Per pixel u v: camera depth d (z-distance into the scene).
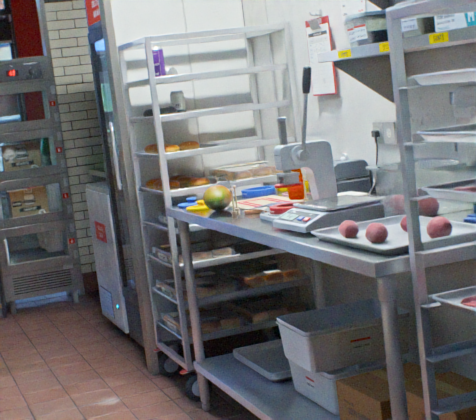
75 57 7.107
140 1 4.755
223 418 4.151
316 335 3.334
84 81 7.142
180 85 4.854
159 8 4.789
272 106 4.428
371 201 3.032
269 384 3.805
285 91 4.580
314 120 4.323
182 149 4.428
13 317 6.749
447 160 3.346
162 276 4.896
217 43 4.902
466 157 3.049
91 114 7.178
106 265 5.839
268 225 3.270
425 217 2.875
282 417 3.411
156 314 4.814
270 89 4.750
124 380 4.891
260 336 5.100
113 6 4.713
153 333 4.901
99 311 6.603
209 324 4.464
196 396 4.400
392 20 2.312
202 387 4.246
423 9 2.171
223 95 4.933
